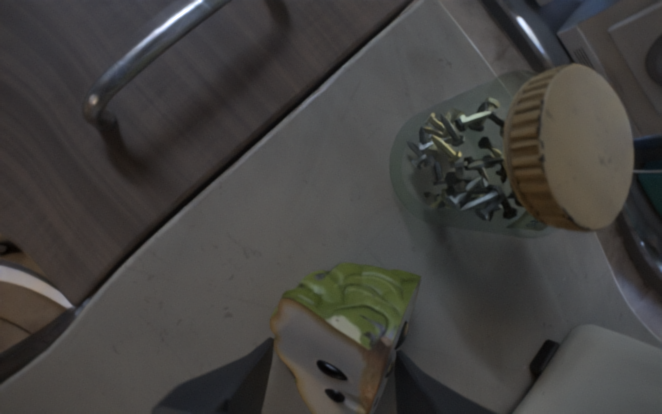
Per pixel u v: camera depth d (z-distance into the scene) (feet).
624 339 0.656
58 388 0.553
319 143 0.684
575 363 0.693
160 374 0.607
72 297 0.575
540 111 0.385
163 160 0.621
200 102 0.637
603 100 0.417
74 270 0.577
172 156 0.625
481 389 0.795
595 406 0.608
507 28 4.494
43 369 0.546
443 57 0.756
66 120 0.570
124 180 0.603
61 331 2.212
